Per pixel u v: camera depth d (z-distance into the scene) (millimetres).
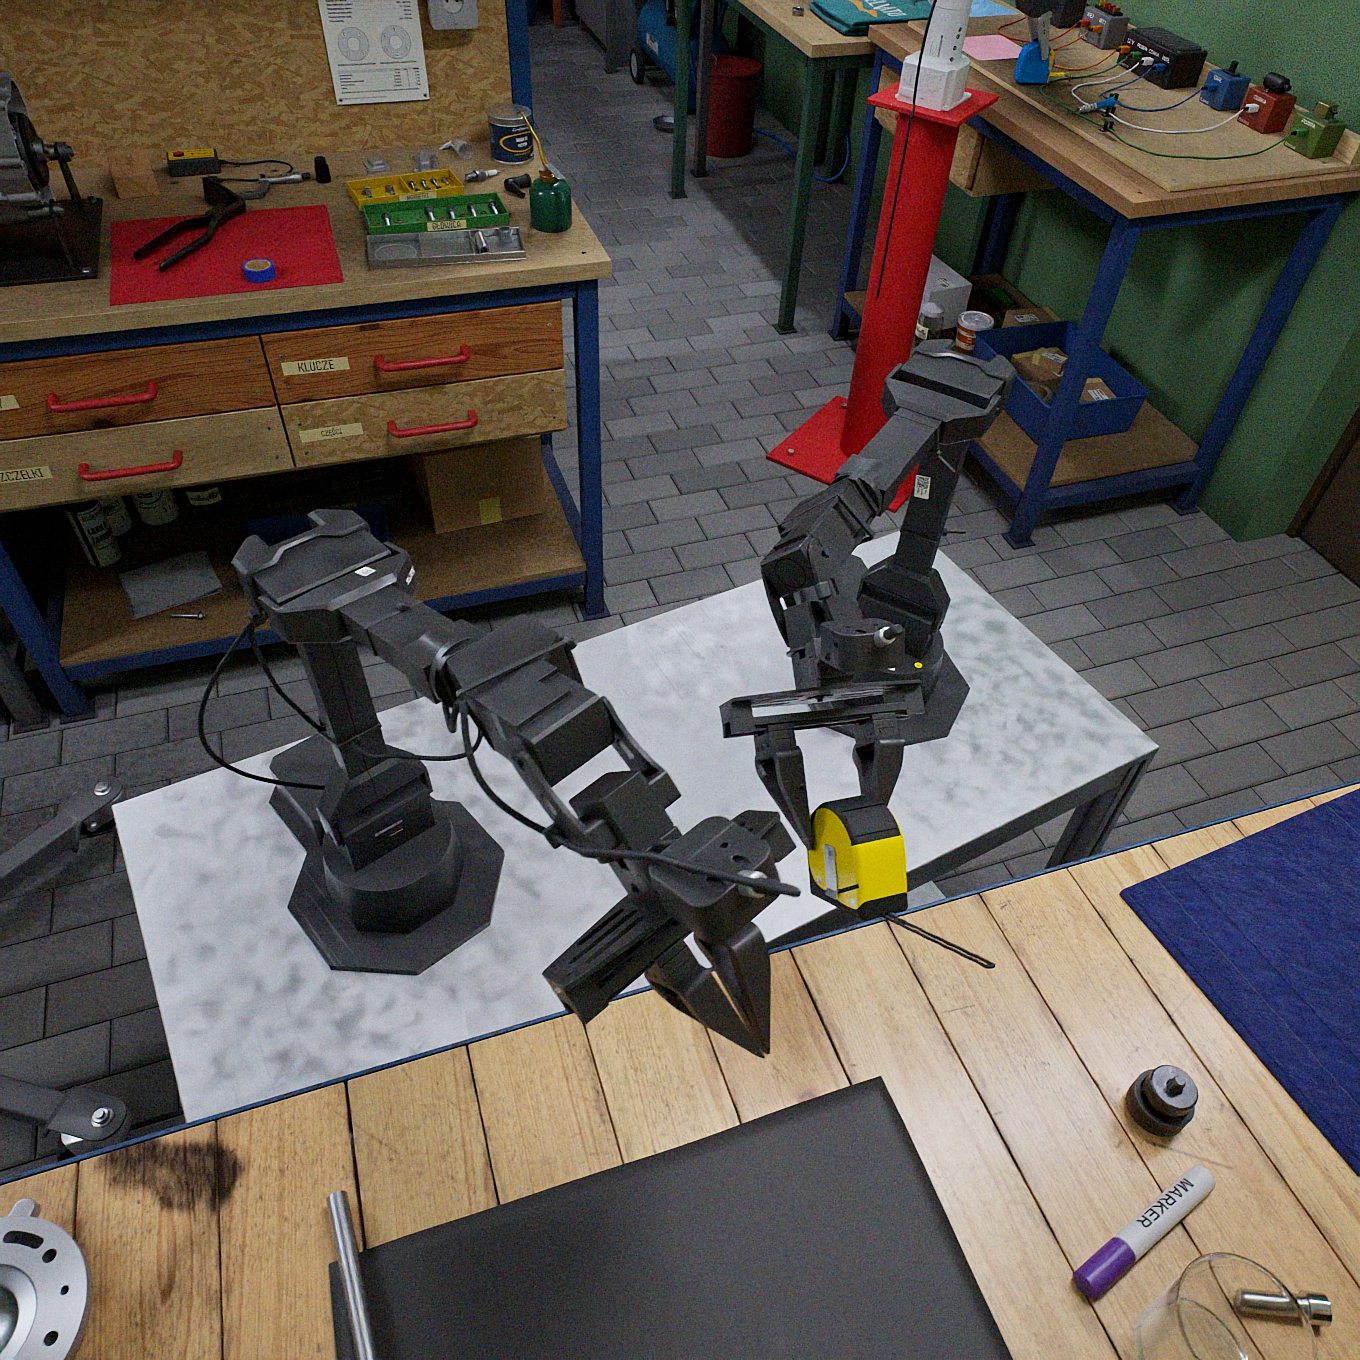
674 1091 812
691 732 1248
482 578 2304
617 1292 712
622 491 2815
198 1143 772
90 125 1974
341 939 1031
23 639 2019
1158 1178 784
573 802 552
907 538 1154
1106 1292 730
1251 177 2153
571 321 3447
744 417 3096
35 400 1718
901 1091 820
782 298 3393
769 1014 578
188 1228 733
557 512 2479
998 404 989
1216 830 1010
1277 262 2486
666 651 1342
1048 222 3214
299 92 2044
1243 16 2445
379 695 2272
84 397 1740
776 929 1069
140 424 1802
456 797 1167
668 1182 762
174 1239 728
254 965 1018
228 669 2301
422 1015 990
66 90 1926
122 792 1947
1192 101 2465
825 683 751
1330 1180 789
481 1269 719
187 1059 952
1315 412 2495
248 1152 769
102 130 1985
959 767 1228
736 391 3192
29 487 1816
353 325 1802
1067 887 957
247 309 1706
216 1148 773
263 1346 687
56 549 2337
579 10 5496
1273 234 2482
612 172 4325
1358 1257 754
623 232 3939
